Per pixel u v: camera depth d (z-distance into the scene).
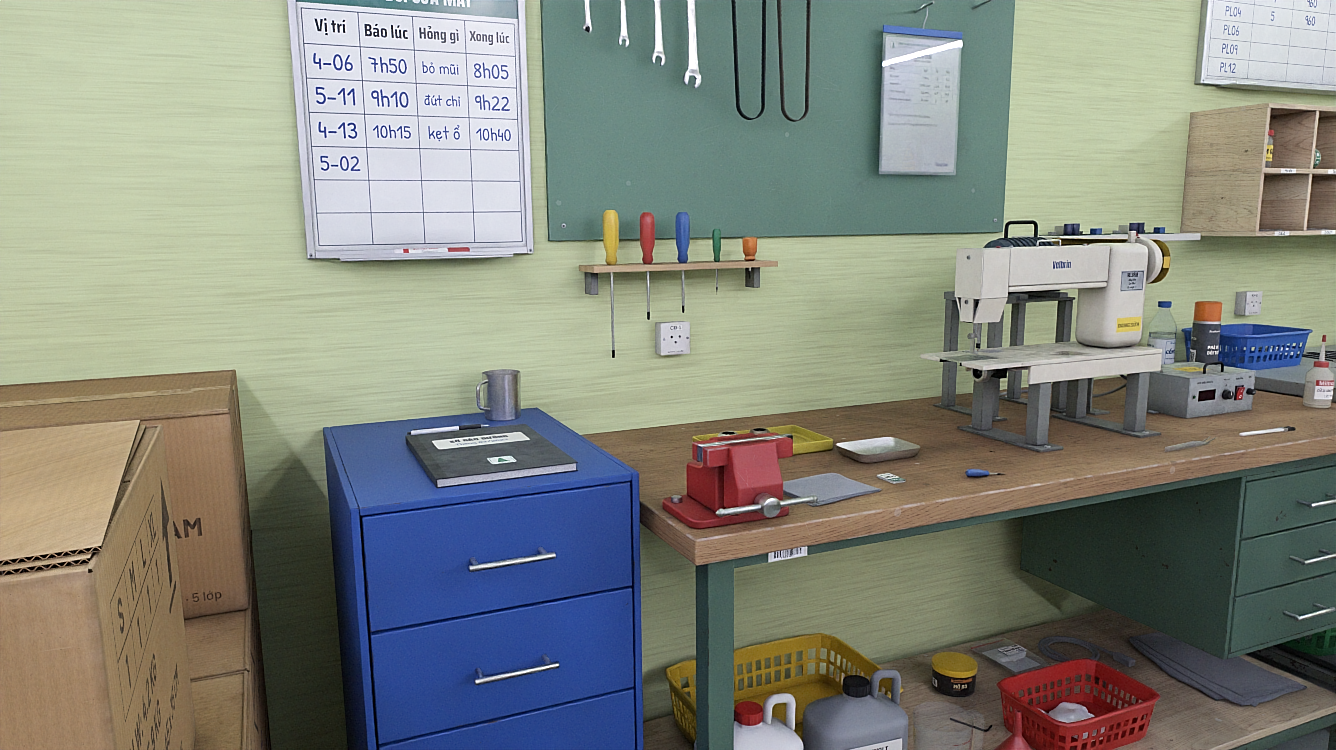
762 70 1.939
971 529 2.452
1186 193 2.569
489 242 1.801
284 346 1.694
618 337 1.958
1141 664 2.300
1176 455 1.715
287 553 1.753
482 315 1.833
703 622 1.382
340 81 1.649
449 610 1.296
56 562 0.553
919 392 2.309
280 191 1.651
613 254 1.836
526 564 1.332
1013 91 2.281
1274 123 2.525
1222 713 2.068
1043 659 2.332
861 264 2.179
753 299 2.076
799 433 1.894
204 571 1.305
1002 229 2.317
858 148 2.109
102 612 0.561
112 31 1.513
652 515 1.430
